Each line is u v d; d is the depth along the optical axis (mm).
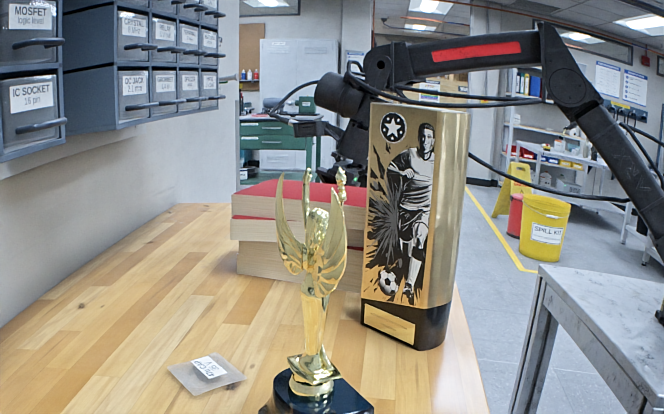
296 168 6427
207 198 1205
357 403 354
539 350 832
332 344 503
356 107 680
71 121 433
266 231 600
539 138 6007
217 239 790
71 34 381
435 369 469
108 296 606
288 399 357
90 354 486
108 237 773
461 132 388
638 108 5383
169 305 579
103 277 662
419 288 464
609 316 626
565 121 5783
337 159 750
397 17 7377
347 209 558
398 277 477
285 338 512
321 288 296
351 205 554
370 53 624
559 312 722
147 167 861
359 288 607
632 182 545
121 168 769
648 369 509
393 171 432
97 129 437
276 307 573
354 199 580
